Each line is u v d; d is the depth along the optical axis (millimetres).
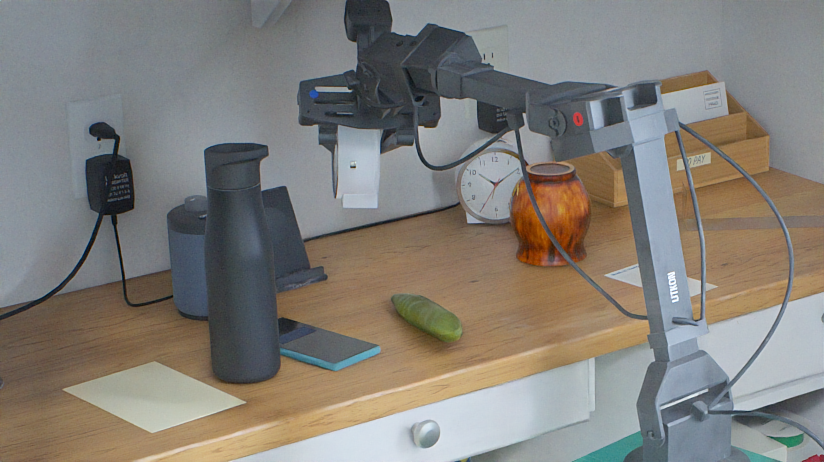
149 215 2764
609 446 2489
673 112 2184
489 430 2565
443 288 2729
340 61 2862
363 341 2541
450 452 2540
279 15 2737
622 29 3122
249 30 2769
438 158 3000
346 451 2451
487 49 2986
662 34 3168
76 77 2649
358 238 2902
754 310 2734
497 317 2637
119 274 2764
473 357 2522
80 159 2679
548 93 2201
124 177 2679
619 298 2694
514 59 3026
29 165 2648
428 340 2570
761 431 3132
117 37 2665
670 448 2192
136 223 2757
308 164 2880
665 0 3152
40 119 2638
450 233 2919
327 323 2622
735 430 3006
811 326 2832
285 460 2406
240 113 2797
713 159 3094
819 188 3088
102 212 2649
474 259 2825
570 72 3090
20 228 2666
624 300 2688
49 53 2620
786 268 2789
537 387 2588
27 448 2298
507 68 3016
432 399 2475
